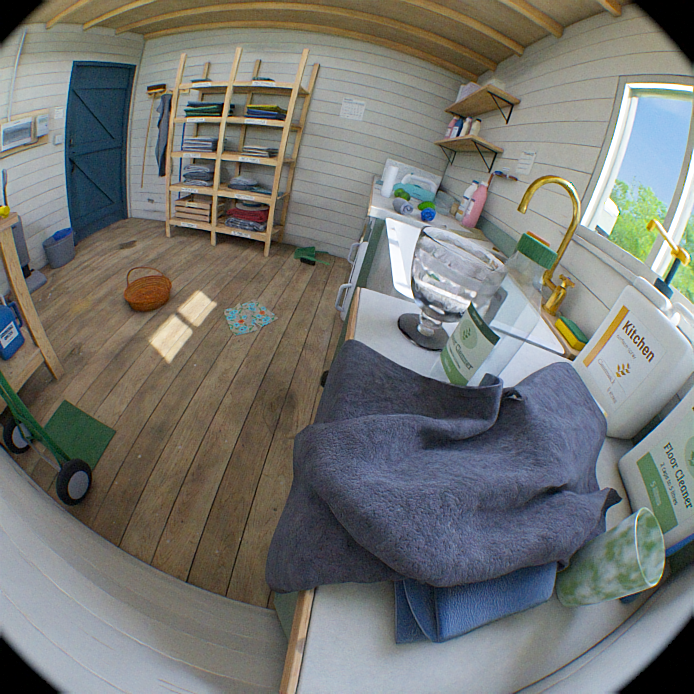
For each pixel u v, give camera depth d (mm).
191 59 1488
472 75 1425
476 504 145
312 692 66
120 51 1032
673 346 186
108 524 615
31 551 98
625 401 267
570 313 596
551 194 707
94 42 668
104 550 389
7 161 652
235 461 1008
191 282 1869
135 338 1326
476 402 240
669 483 134
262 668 132
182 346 1390
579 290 568
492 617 102
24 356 705
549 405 237
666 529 102
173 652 100
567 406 244
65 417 823
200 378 1270
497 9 475
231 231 2307
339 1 857
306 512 164
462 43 999
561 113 575
